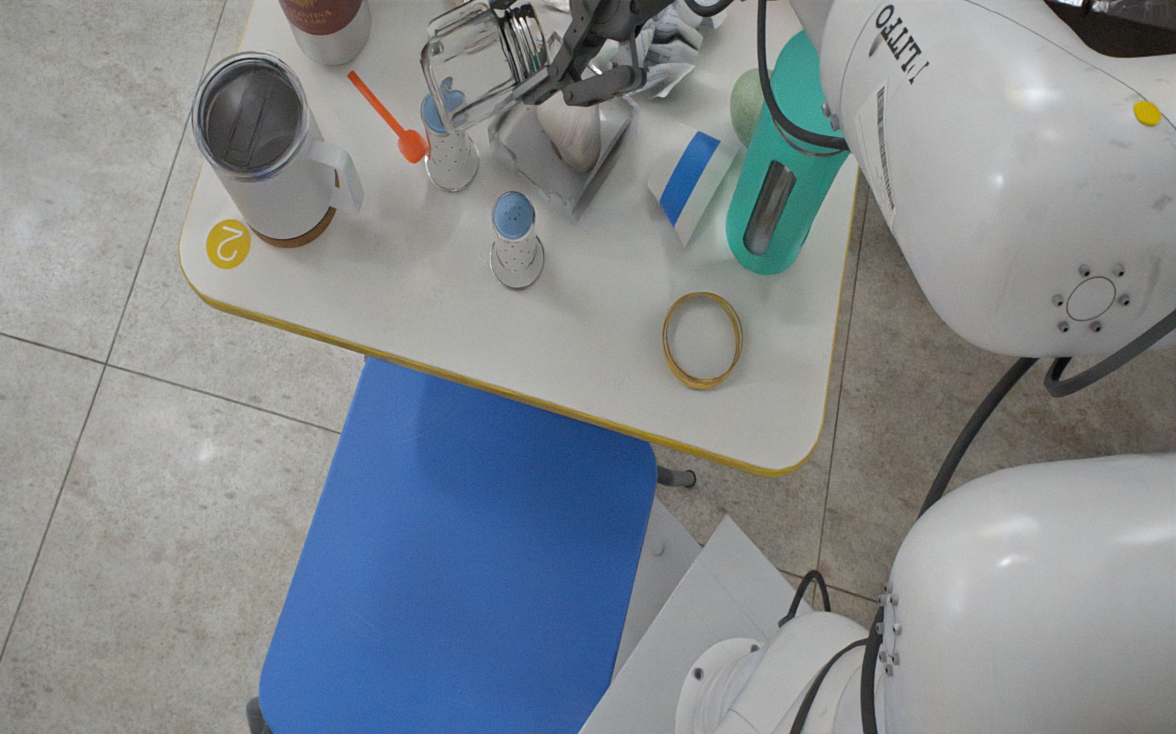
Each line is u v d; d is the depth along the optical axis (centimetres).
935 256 34.7
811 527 159.2
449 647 108.9
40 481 156.6
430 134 83.6
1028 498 32.6
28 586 152.8
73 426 158.8
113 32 175.8
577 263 88.9
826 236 90.5
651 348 87.2
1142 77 33.7
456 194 90.1
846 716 47.0
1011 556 31.2
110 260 165.7
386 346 86.3
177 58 175.1
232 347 162.9
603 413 85.6
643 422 85.5
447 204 89.8
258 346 163.1
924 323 168.5
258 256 87.9
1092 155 32.1
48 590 152.7
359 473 113.2
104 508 155.9
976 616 30.8
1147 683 30.6
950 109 35.1
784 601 90.4
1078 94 33.1
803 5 57.0
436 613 109.8
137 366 161.5
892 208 37.9
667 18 92.2
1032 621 30.5
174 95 173.4
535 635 109.6
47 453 157.7
